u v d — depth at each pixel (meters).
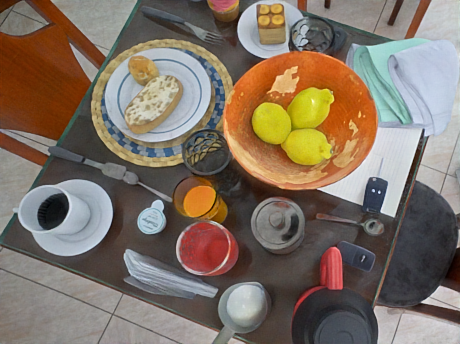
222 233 0.477
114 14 1.522
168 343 1.222
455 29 1.509
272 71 0.466
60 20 0.644
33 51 0.644
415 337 1.227
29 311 1.246
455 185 1.352
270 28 0.534
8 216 1.322
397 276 0.786
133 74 0.517
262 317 0.432
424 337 1.227
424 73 0.537
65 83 0.717
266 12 0.535
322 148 0.459
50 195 0.471
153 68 0.523
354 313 0.286
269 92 0.485
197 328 1.233
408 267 0.789
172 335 1.228
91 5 1.530
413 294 0.781
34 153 0.690
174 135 0.516
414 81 0.532
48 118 0.714
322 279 0.433
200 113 0.525
